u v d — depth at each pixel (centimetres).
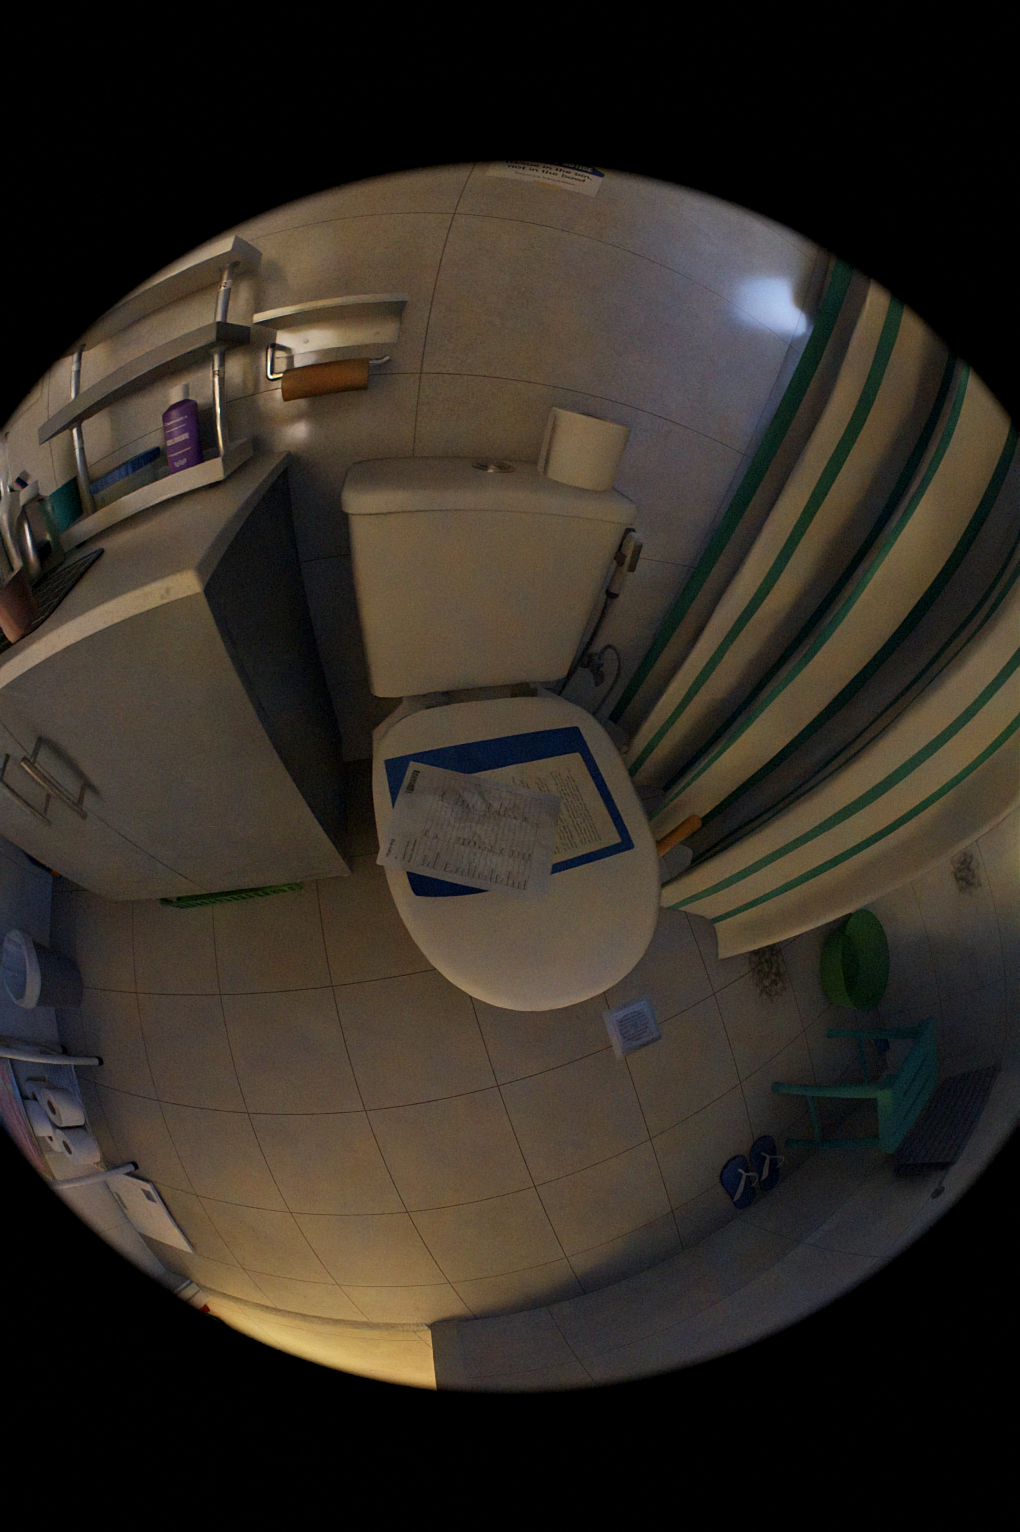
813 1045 74.5
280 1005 65.9
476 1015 73.9
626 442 34.8
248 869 57.7
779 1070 70.6
